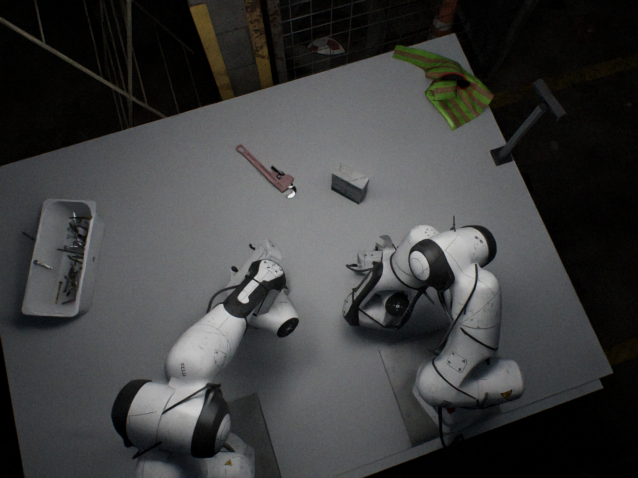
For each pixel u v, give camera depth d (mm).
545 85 1389
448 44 1886
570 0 2849
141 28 2591
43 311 1543
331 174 1748
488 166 1761
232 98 1821
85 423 1533
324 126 1795
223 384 1566
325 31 2731
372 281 1348
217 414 905
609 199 2543
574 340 1609
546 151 2608
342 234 1693
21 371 1571
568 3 2843
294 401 1554
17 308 1621
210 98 2672
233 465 1146
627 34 2794
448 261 1101
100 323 1611
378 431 1534
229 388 1563
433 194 1732
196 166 1752
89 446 1517
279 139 1781
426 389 1196
